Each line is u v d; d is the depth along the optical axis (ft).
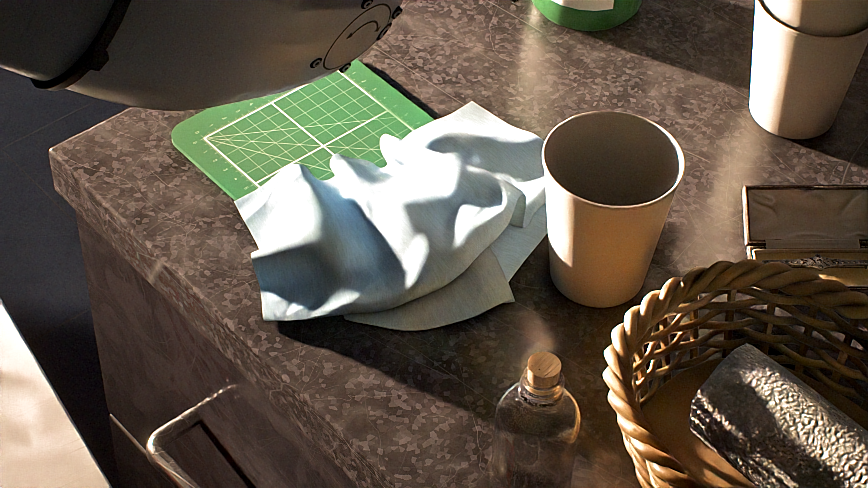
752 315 2.933
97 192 3.254
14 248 6.767
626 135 3.042
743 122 3.451
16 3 1.698
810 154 3.391
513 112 3.449
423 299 3.078
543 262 3.163
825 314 2.897
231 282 3.103
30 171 7.073
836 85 3.307
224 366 3.237
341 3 1.913
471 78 3.518
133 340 3.565
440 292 3.095
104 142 3.351
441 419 2.900
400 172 3.269
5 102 7.365
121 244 3.261
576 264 3.006
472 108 3.447
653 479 2.669
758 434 2.689
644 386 2.888
